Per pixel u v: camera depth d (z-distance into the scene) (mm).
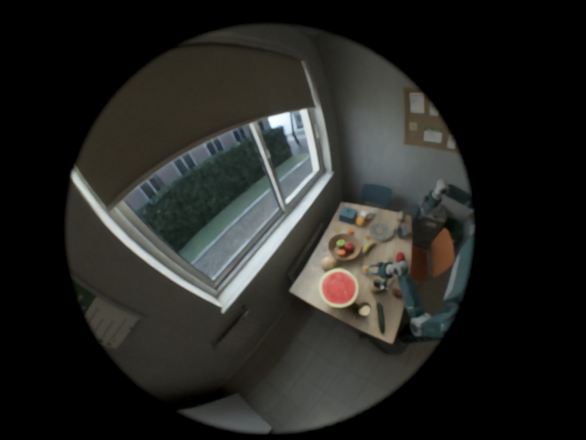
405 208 1396
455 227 821
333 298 682
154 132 322
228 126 525
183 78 295
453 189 319
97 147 188
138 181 332
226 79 414
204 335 664
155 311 427
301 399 693
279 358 1089
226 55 345
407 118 724
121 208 361
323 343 1067
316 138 1236
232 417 474
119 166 271
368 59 529
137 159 312
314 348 1061
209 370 759
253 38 340
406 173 1124
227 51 337
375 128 1058
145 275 387
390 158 1167
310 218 1304
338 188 1826
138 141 293
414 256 903
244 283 813
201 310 619
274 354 1136
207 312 652
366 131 1155
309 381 819
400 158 1074
